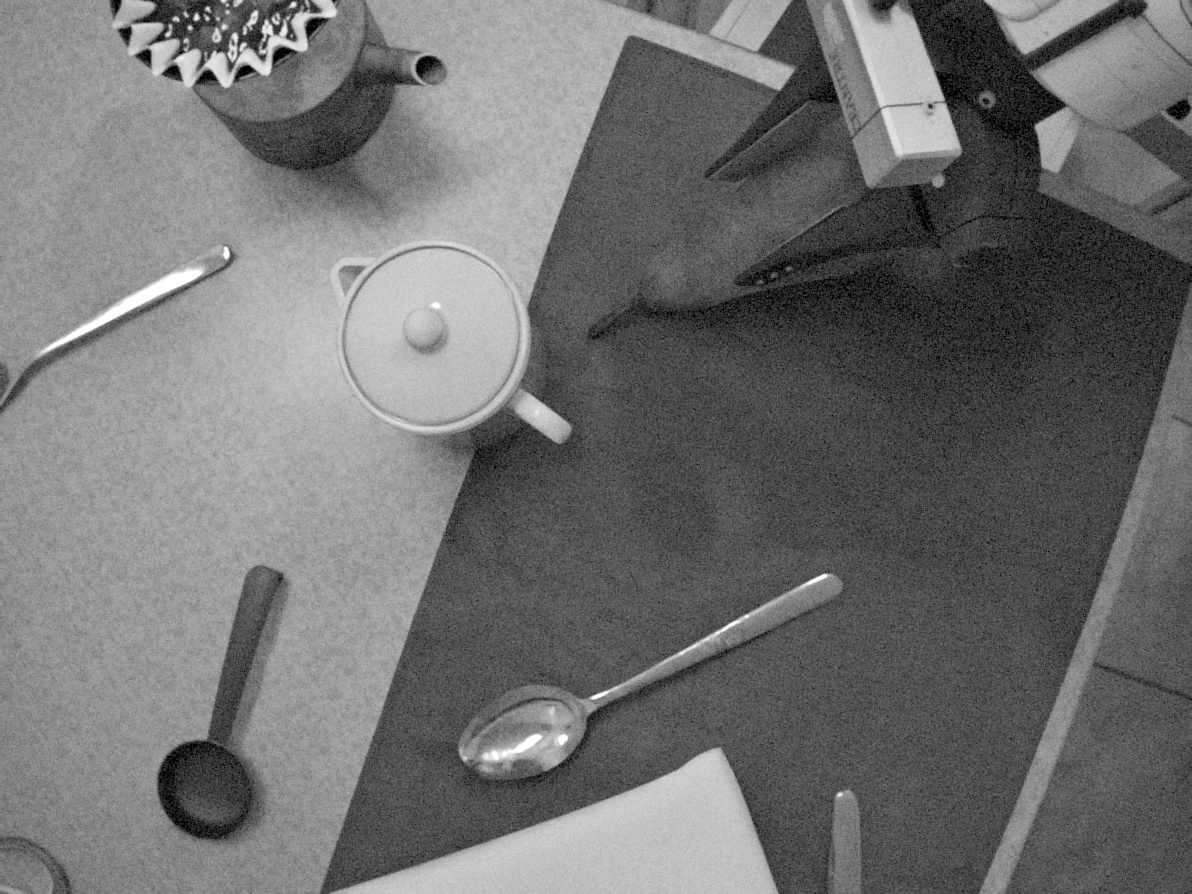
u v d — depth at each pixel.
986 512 0.640
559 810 0.634
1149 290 0.645
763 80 0.651
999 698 0.636
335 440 0.644
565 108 0.651
